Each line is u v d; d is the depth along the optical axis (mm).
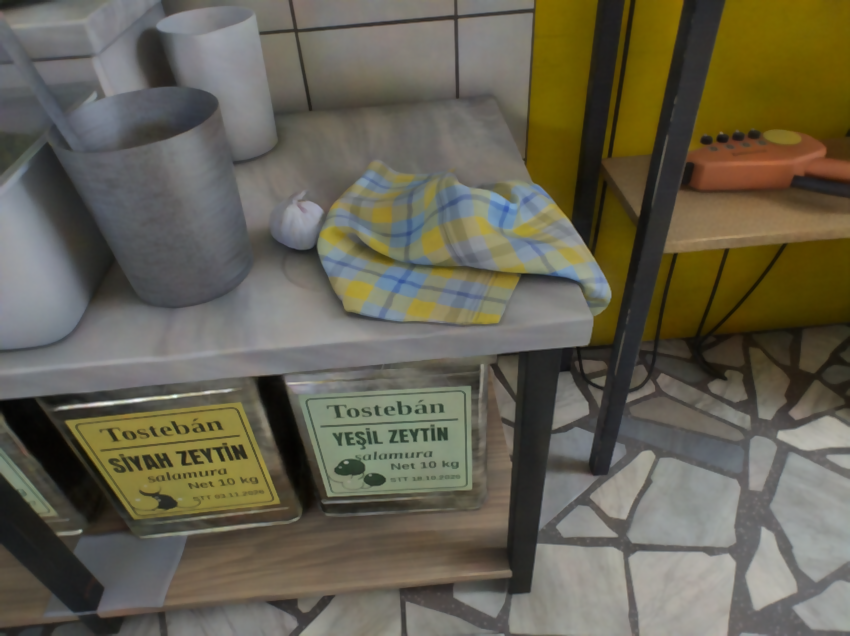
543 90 800
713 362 1073
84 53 513
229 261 478
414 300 463
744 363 1067
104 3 541
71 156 390
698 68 511
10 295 412
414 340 441
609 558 807
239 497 752
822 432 943
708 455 923
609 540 828
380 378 627
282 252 533
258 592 732
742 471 899
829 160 705
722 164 703
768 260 1020
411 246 492
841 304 1100
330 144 704
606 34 700
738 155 712
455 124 727
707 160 707
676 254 913
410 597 784
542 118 825
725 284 1048
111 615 735
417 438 697
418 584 739
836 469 892
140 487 721
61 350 448
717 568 788
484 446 720
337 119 762
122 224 423
